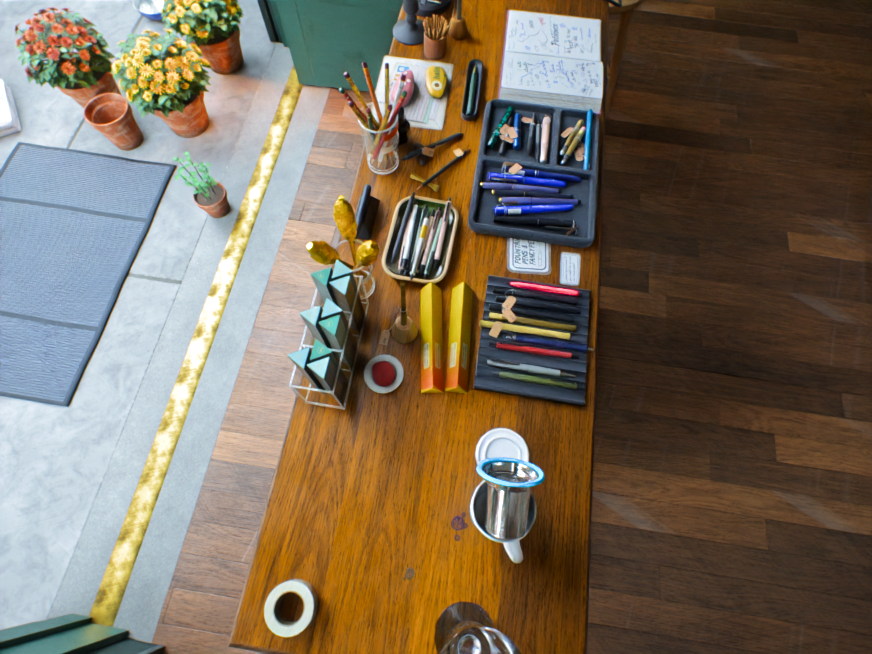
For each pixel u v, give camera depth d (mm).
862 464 1458
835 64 2090
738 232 1757
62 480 1389
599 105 943
